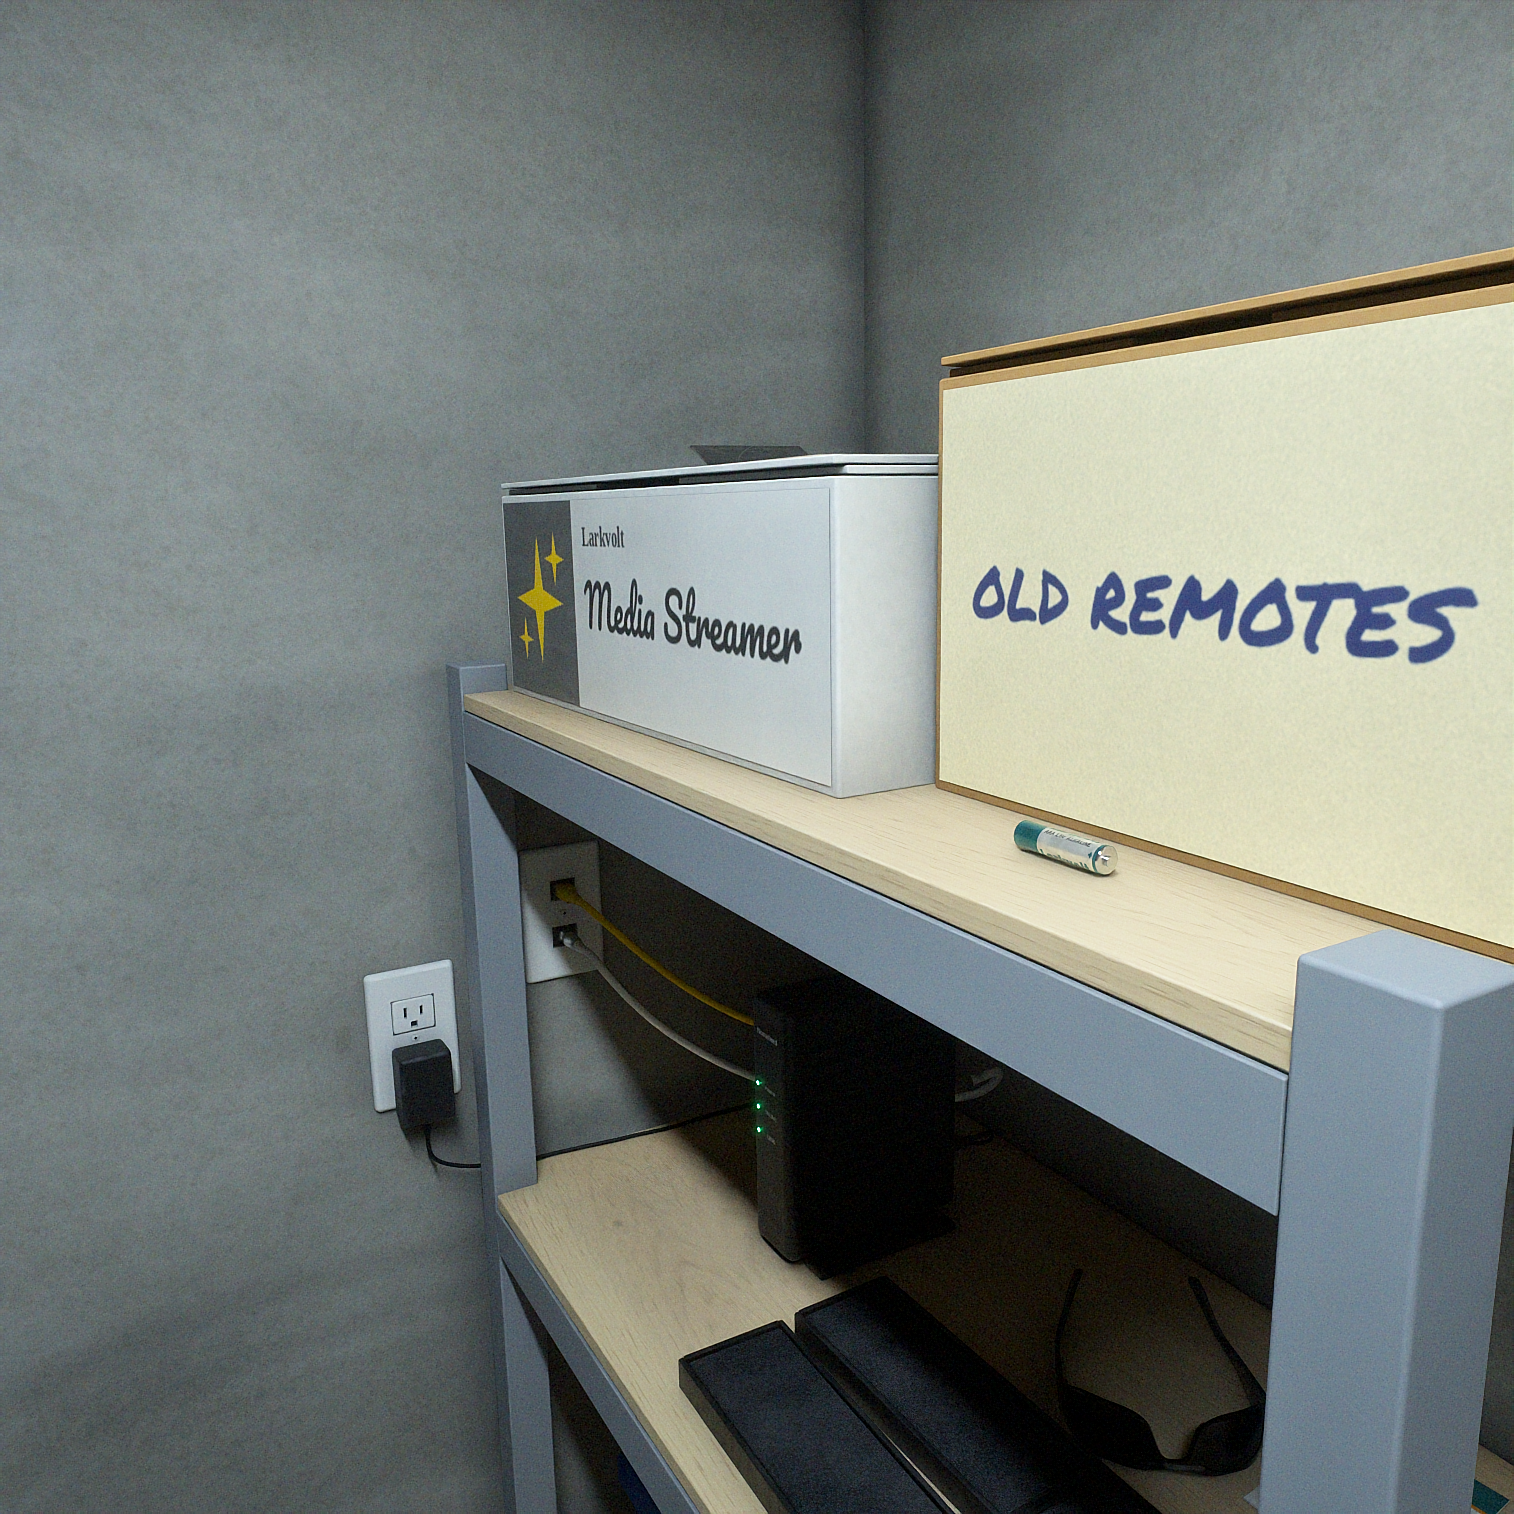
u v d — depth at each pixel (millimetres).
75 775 823
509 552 861
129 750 837
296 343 849
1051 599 474
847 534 518
